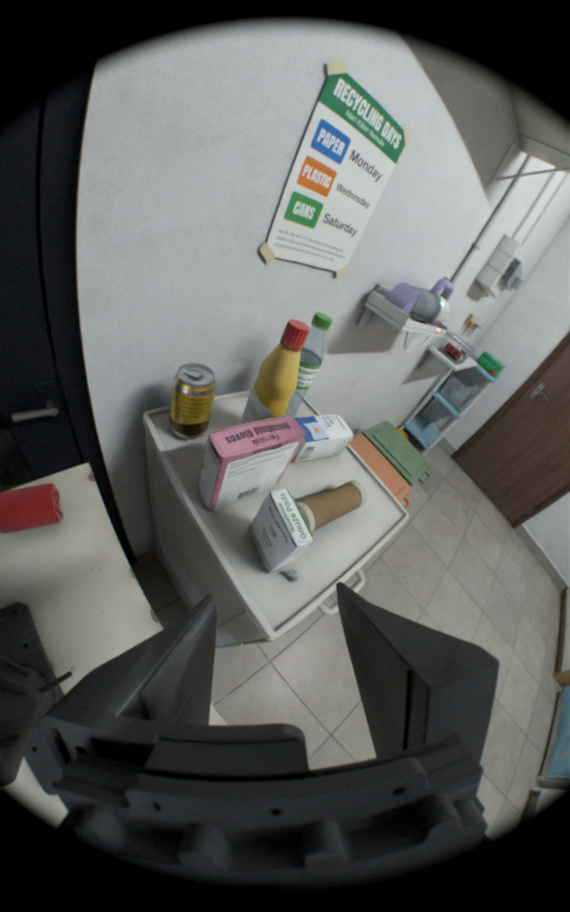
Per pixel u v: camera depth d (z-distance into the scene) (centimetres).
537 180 53.2
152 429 40.9
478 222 58.8
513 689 103.0
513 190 49.9
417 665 5.1
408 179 36.1
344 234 40.4
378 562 135.5
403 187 37.3
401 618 7.5
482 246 72.1
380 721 6.3
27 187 13.9
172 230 25.9
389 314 56.3
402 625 7.1
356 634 8.8
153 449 43.9
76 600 24.1
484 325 163.6
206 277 34.1
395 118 24.2
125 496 60.7
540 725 87.9
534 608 151.4
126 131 14.1
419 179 37.0
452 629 121.2
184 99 14.0
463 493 209.5
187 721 6.3
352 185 32.3
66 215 18.4
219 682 77.8
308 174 27.9
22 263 19.2
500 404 193.2
